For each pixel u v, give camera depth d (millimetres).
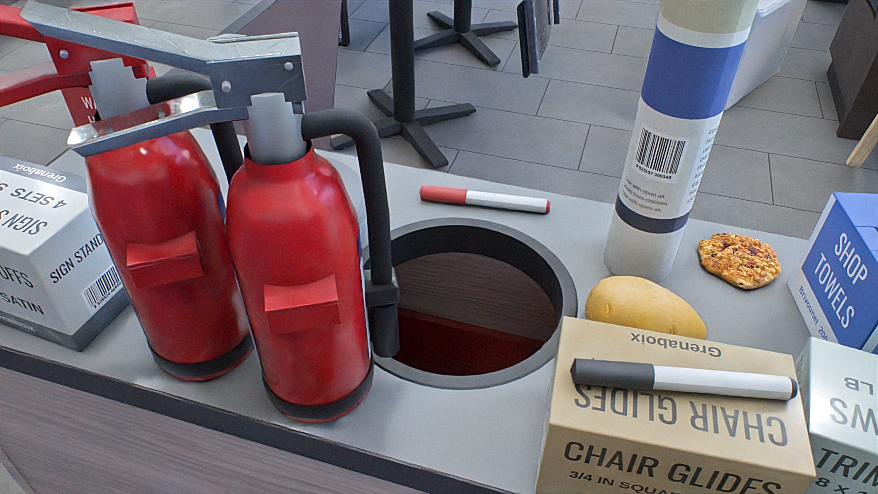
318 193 379
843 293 516
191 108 345
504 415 501
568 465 422
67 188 530
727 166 2236
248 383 522
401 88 2247
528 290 758
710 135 508
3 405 630
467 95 2587
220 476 584
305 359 442
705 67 463
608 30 3037
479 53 2795
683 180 529
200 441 551
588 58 2827
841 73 2476
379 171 397
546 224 669
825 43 2946
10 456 719
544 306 767
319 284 397
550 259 629
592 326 455
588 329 453
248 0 3279
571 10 3205
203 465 580
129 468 637
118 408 557
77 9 372
